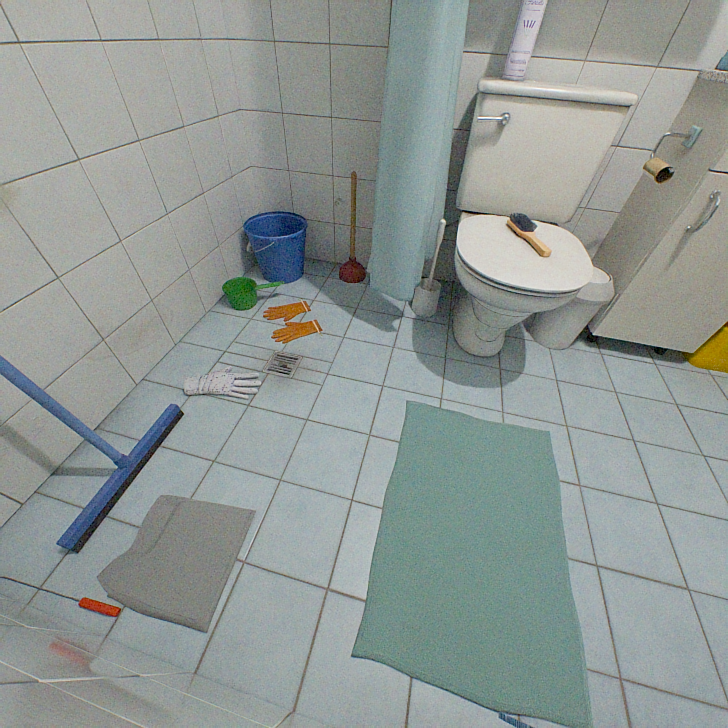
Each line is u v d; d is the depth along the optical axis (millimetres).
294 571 710
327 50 1072
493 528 783
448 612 665
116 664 450
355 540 758
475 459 910
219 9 1050
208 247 1253
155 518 744
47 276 734
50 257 732
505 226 985
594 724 560
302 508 805
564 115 902
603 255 1241
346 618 656
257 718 435
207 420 972
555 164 988
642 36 878
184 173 1060
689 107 920
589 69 950
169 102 947
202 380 1037
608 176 1121
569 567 733
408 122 762
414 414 1010
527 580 709
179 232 1094
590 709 570
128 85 819
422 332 1294
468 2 838
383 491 842
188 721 330
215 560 710
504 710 562
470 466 895
